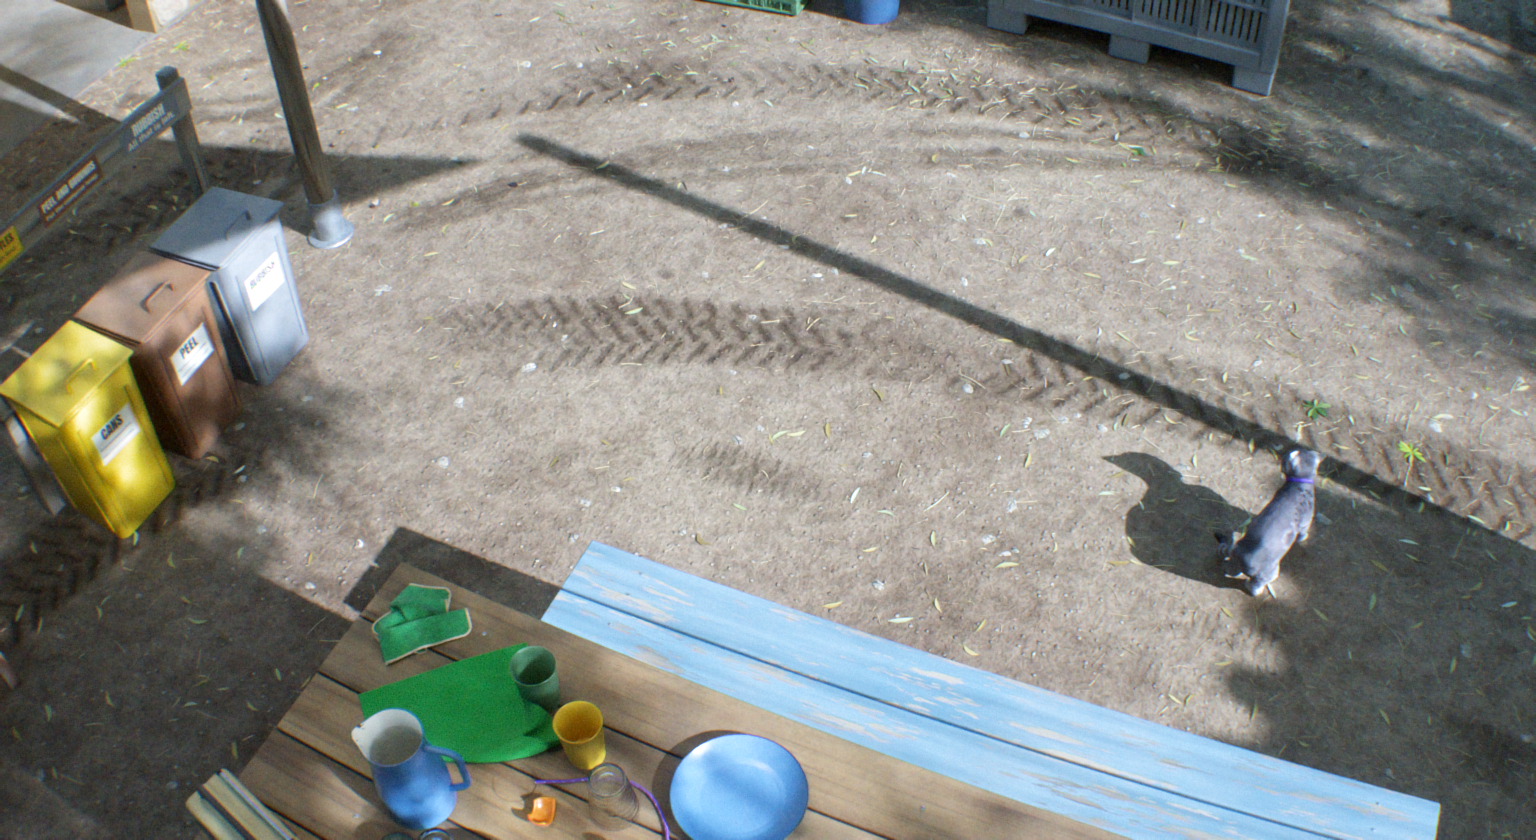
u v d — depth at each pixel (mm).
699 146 4601
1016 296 4004
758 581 3264
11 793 2778
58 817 2743
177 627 3159
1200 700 2977
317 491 3492
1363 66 5056
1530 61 5190
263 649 3117
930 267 4105
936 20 5238
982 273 4083
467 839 1962
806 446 3582
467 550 3344
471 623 2260
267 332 3706
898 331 3899
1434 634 3068
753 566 3297
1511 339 3851
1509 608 3110
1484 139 4691
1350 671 3008
